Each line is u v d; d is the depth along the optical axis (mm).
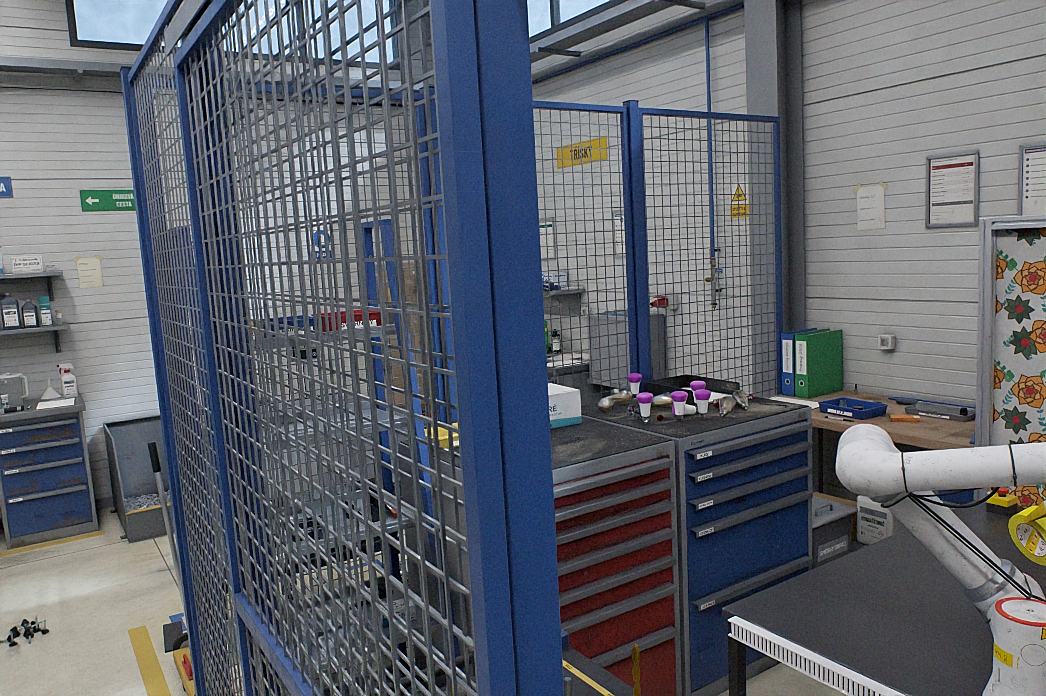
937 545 1605
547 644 695
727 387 3375
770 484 2925
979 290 2606
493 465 635
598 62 5351
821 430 4100
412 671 825
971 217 3385
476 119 601
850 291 3935
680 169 4825
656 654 2717
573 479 2466
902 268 3687
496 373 647
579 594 2461
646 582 2662
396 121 6636
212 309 1514
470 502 641
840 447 1645
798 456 3057
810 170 4046
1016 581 1560
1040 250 2468
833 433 4121
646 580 2662
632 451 2579
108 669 3338
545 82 5890
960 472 1445
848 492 4085
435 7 592
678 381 3564
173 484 2469
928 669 1688
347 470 926
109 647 3534
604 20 4767
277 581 1296
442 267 2927
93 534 5073
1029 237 2491
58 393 5430
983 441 2654
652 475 2637
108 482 5648
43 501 4954
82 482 5069
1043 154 3116
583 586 2503
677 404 2918
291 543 1367
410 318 6834
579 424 2983
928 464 1471
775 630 1898
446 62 588
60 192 5339
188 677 3090
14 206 5199
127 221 5581
